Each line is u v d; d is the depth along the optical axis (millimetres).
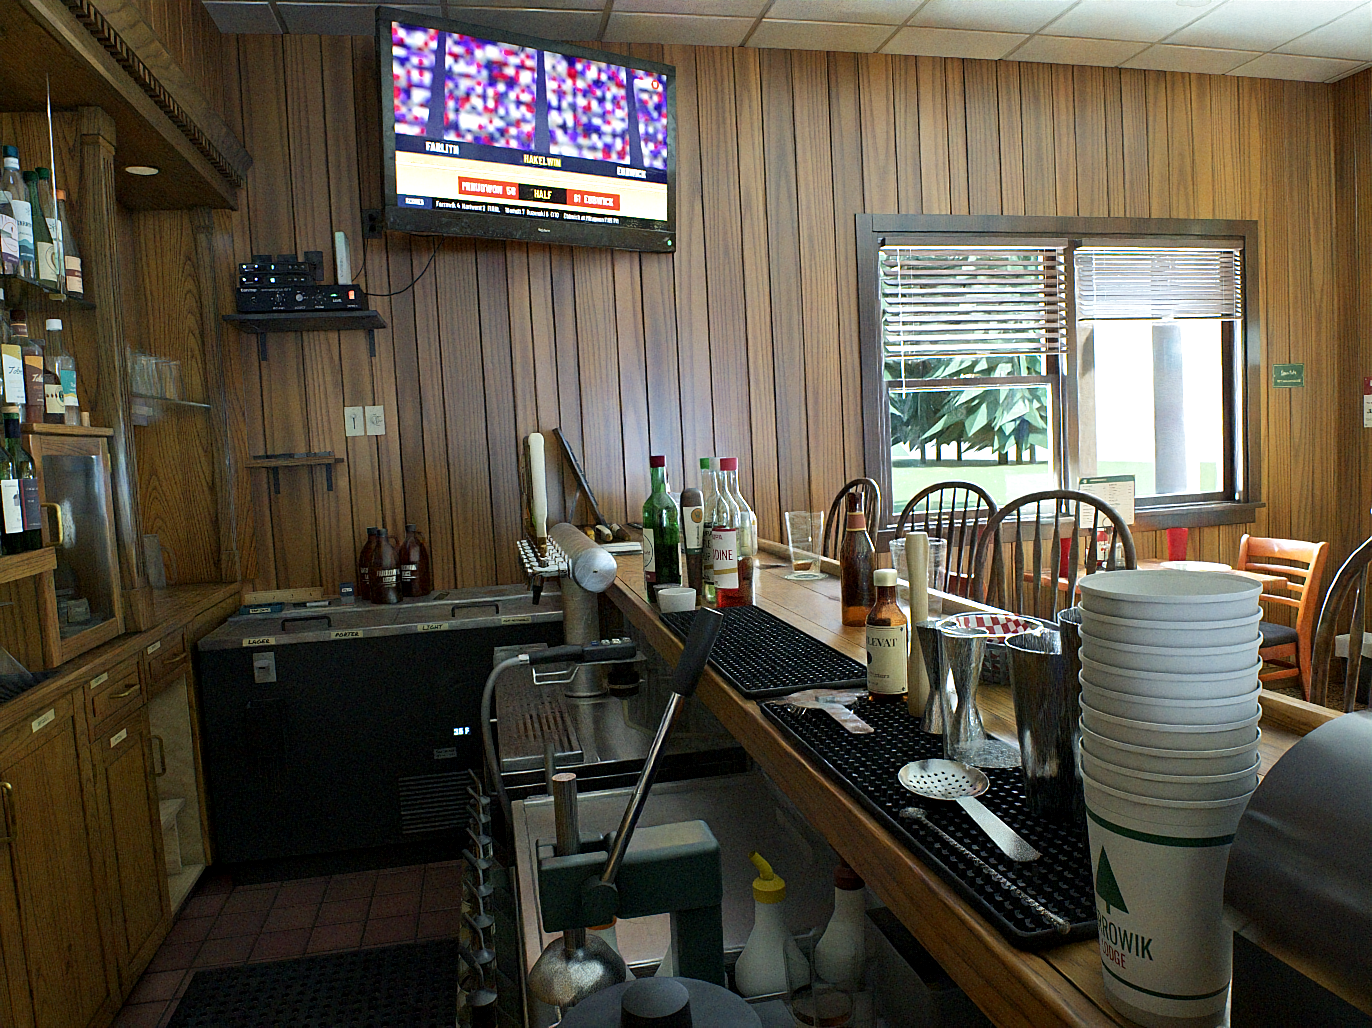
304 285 3283
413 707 3112
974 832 720
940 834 708
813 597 1894
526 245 3755
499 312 3747
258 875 3080
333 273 3606
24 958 1787
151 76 2495
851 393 4081
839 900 1137
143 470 3488
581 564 2047
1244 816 463
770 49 3907
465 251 3704
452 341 3717
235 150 3305
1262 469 4561
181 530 3530
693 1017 609
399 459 3704
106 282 2453
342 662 3055
